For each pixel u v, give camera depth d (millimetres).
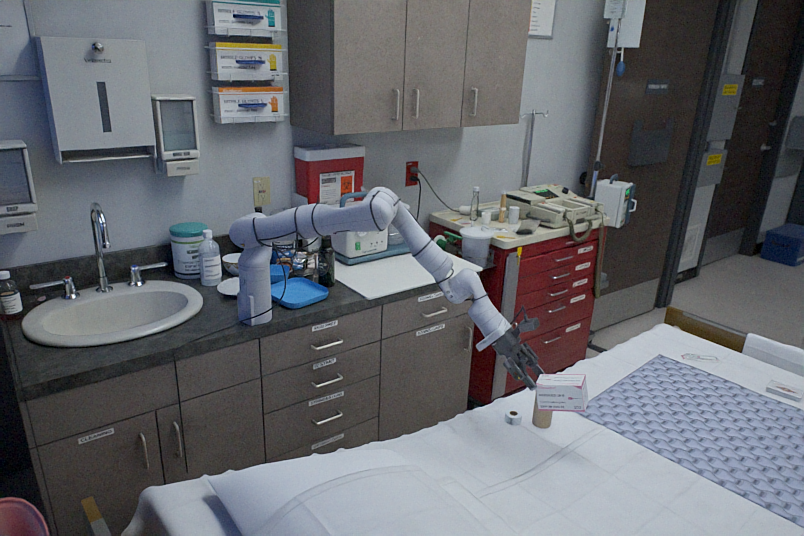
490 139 3017
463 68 2342
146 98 1881
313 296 2013
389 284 2127
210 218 2246
